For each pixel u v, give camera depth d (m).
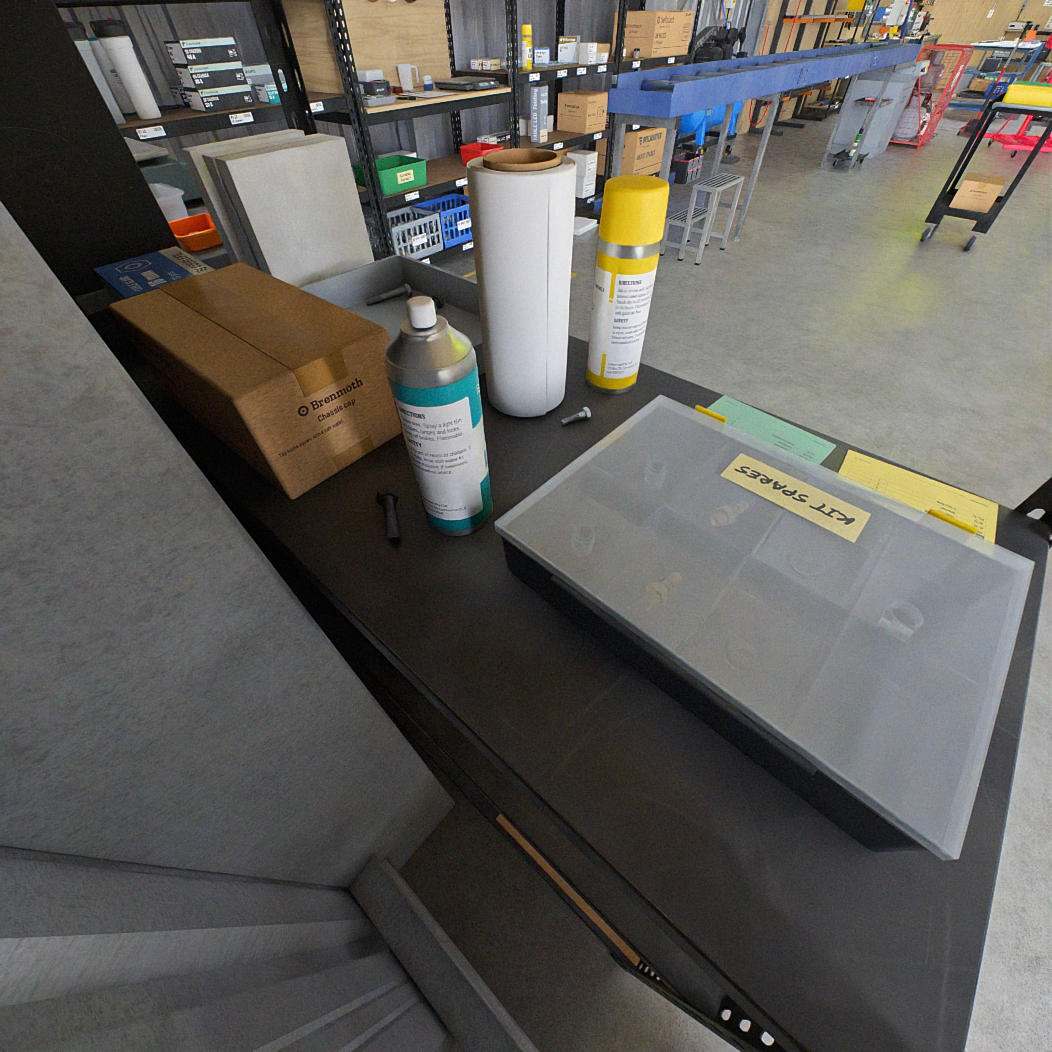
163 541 0.262
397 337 0.304
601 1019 0.839
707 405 0.551
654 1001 0.854
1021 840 1.005
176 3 2.032
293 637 0.383
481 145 3.194
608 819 0.273
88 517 0.227
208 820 0.417
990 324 2.626
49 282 0.178
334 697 0.473
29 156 0.619
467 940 0.916
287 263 0.709
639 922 0.489
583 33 4.068
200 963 0.392
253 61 2.564
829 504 0.358
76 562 0.233
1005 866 0.975
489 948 0.908
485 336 0.484
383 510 0.429
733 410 0.541
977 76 9.336
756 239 3.599
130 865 0.377
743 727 0.274
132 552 0.252
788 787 0.280
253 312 0.465
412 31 2.798
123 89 1.928
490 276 0.424
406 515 0.439
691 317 2.711
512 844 0.926
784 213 4.046
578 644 0.349
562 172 0.367
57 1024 0.260
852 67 3.562
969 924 0.238
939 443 1.919
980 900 0.244
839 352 2.425
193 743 0.356
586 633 0.355
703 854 0.261
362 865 0.797
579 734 0.306
